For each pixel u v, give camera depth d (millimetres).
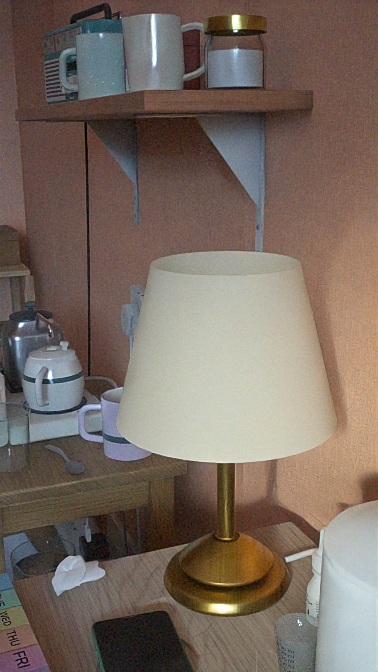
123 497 1186
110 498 1179
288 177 905
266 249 976
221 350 650
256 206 978
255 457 654
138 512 1481
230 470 758
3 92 2417
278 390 660
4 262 2314
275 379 659
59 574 778
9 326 1417
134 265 1493
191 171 1177
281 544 865
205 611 740
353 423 832
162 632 702
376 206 752
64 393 1281
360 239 783
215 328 651
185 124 1179
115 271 1619
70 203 1925
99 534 1392
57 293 2186
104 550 1364
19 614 707
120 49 1092
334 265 834
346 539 519
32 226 2428
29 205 2437
